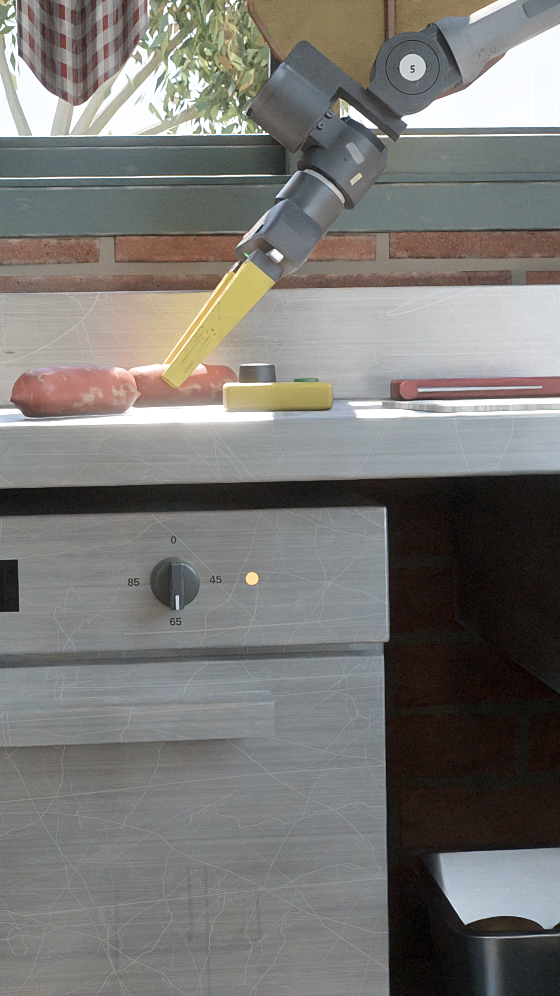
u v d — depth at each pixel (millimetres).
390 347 1735
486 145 1769
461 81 1565
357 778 1274
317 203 1542
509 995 1484
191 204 1740
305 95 1542
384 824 1278
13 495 1441
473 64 1551
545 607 1352
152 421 1203
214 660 1262
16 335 1704
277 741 1267
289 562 1260
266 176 1748
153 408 1547
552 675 1336
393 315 1733
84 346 1710
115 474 1201
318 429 1211
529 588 1401
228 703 1229
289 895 1275
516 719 1800
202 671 1260
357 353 1733
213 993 1275
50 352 1707
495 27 1546
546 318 1746
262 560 1258
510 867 1720
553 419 1224
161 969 1271
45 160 1773
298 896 1276
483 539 1565
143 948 1268
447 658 1790
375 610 1268
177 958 1271
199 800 1265
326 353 1730
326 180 1549
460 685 1793
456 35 1543
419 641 1790
